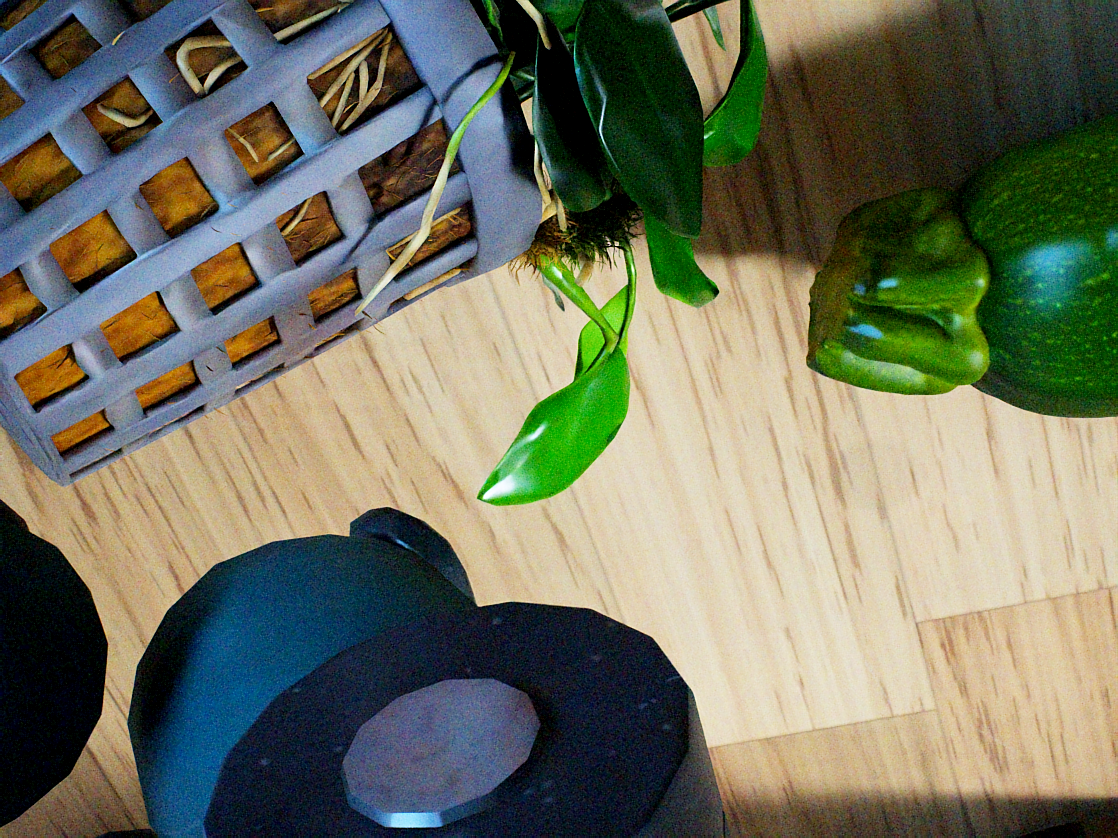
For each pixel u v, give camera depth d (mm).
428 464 260
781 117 224
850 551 266
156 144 148
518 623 81
